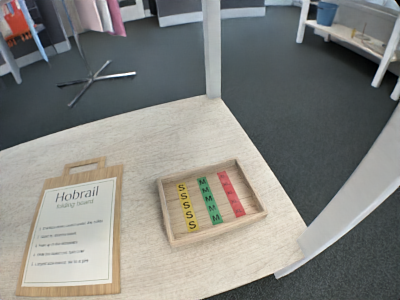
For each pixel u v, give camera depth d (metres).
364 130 0.846
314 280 0.462
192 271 0.332
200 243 0.368
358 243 0.507
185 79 1.299
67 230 0.393
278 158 0.775
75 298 0.300
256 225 0.382
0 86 1.846
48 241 0.374
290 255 0.333
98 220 0.408
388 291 0.392
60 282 0.315
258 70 1.330
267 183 0.447
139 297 0.305
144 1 3.125
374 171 0.166
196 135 0.579
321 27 1.456
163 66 1.491
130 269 0.340
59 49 2.300
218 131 0.583
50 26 2.073
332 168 0.715
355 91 1.099
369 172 0.173
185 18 2.522
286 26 2.248
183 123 0.622
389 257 0.455
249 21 2.456
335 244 0.520
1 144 1.019
